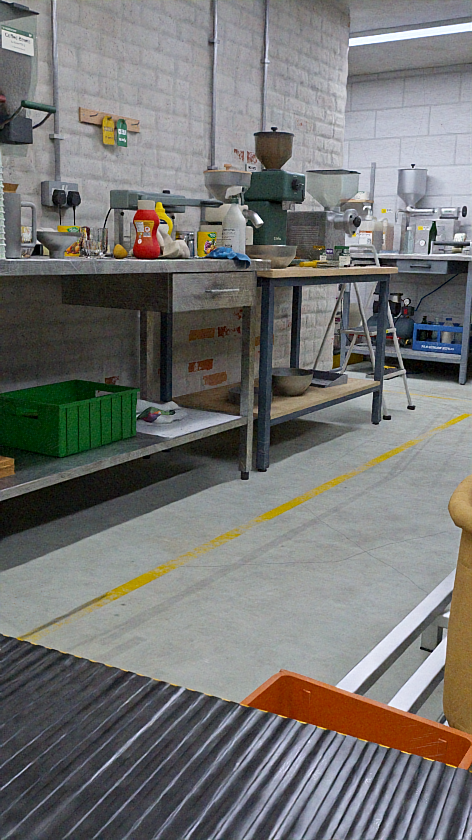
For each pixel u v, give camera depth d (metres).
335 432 4.099
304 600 2.133
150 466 3.388
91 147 3.068
